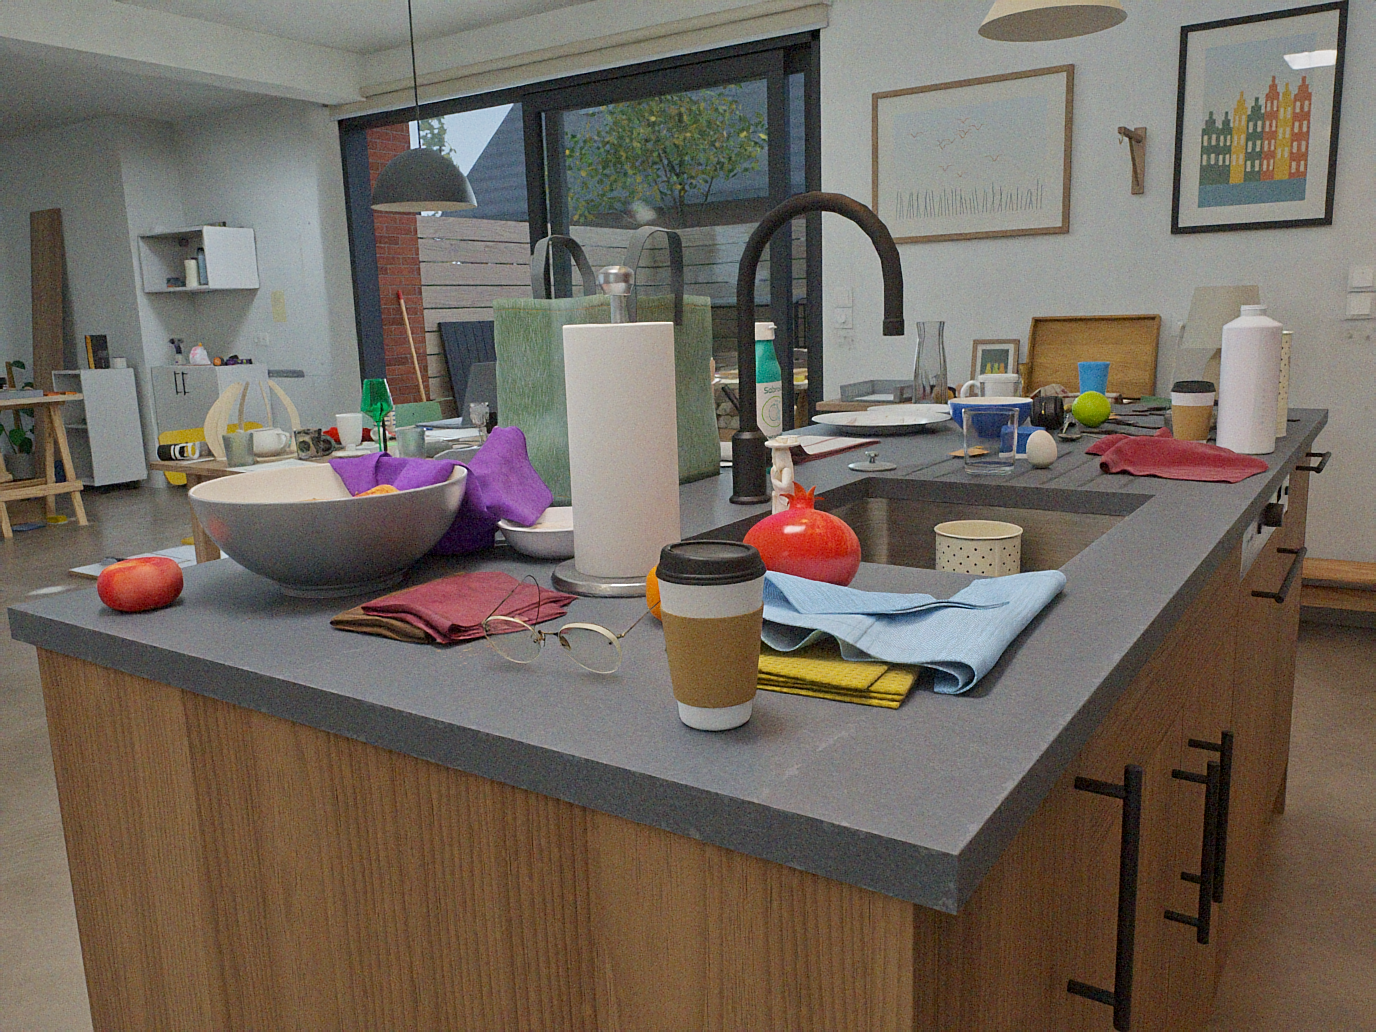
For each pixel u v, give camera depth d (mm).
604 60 5092
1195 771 1257
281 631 882
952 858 493
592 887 641
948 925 565
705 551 645
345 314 6440
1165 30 3787
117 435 7687
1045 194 4092
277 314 7458
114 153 7491
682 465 1549
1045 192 4091
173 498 7392
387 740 710
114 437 7670
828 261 4648
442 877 718
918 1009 537
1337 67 3512
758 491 1387
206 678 820
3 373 8606
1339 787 2554
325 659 805
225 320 7804
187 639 868
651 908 617
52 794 2741
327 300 6509
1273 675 1975
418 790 716
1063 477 1516
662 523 976
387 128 6627
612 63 5065
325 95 5853
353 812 761
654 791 587
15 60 5857
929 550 1546
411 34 3477
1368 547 3712
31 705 3397
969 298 4335
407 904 744
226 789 850
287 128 7076
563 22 5204
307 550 923
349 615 875
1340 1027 1724
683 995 615
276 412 7655
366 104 6020
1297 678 3281
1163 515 1233
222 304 7792
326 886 795
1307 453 2187
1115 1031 972
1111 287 4030
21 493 6244
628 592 949
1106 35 3894
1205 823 1108
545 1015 684
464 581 939
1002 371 4224
